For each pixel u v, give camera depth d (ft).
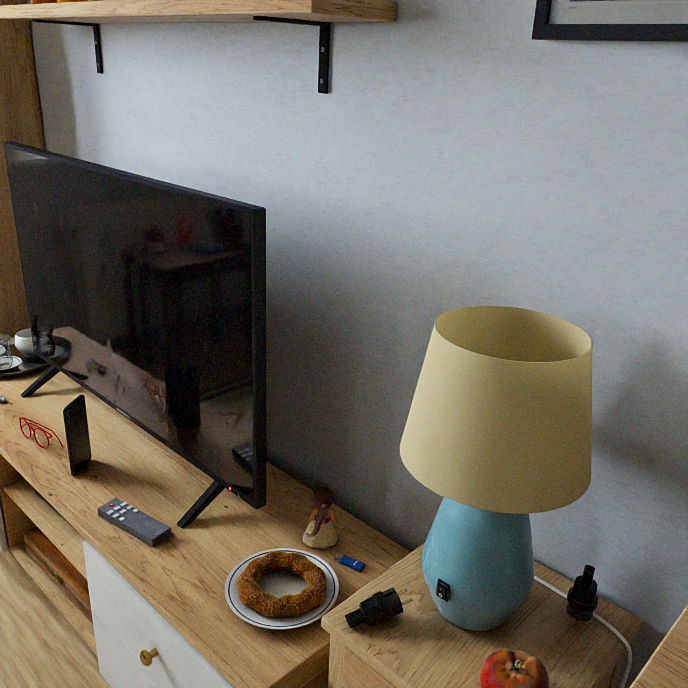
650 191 2.783
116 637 4.188
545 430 2.532
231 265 3.669
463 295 3.570
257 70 4.237
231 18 3.766
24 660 5.249
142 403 4.841
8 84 6.183
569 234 3.074
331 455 4.690
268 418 5.110
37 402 5.669
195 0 3.574
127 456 4.970
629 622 3.230
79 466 4.745
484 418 2.541
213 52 4.489
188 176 5.045
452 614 3.098
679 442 2.961
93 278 4.886
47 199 5.094
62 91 6.078
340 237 4.097
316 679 3.519
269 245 4.587
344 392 4.429
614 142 2.834
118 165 5.718
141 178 4.115
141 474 4.766
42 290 5.608
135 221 4.266
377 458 4.366
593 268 3.036
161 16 3.885
